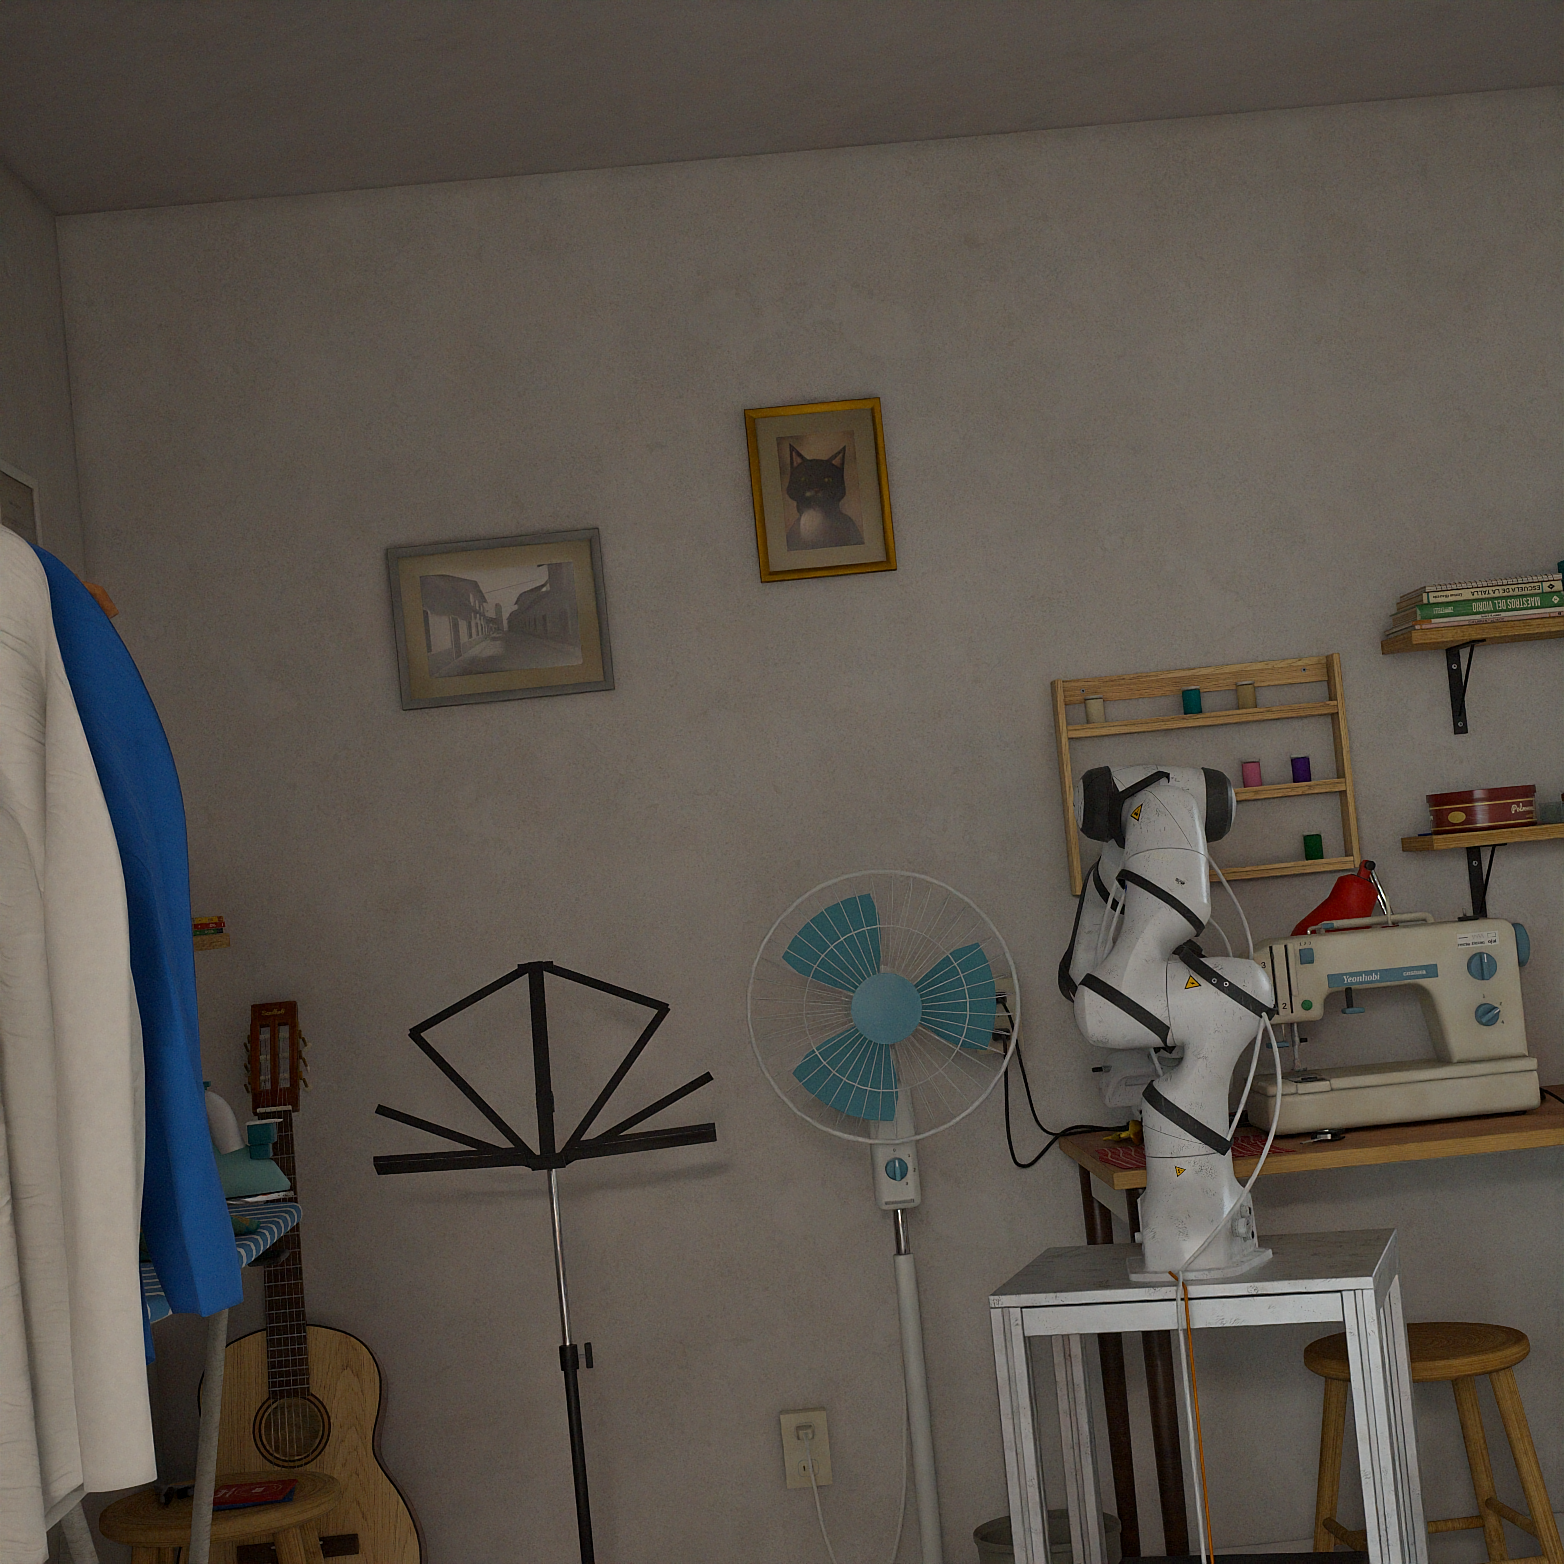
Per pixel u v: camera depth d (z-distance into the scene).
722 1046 4.477
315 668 4.478
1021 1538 3.479
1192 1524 4.474
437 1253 4.450
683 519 4.506
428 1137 4.456
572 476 4.503
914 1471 4.210
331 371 4.496
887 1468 4.461
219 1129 3.389
